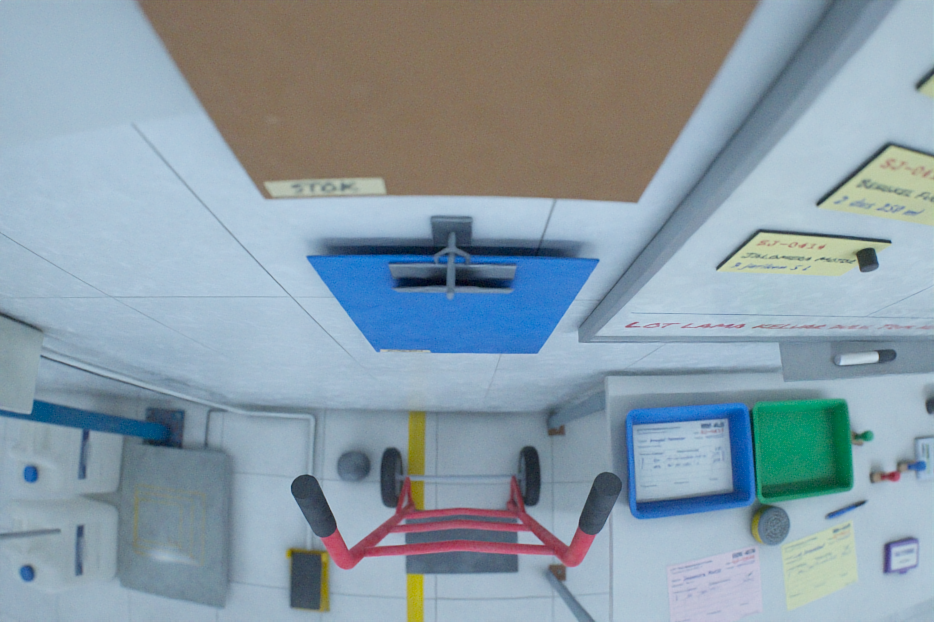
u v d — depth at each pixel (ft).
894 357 2.003
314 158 0.776
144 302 1.702
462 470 5.256
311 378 3.372
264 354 2.607
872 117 0.617
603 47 0.546
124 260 1.299
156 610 4.556
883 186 0.780
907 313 1.665
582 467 5.303
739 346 2.412
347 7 0.484
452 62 0.579
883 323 1.818
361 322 1.743
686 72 0.574
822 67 0.520
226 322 1.977
